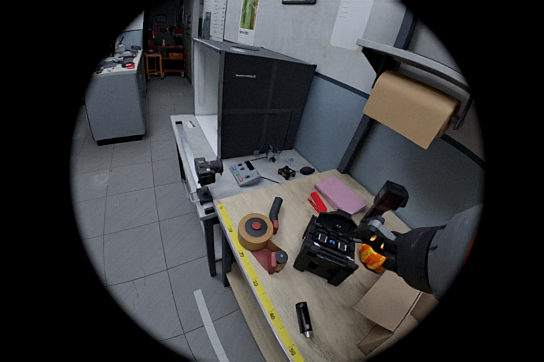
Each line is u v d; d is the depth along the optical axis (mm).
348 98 956
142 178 1805
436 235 147
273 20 1342
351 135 987
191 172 983
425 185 715
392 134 800
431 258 135
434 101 444
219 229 1290
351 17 825
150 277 1132
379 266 548
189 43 4175
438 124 443
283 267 526
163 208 1593
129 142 2218
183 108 3329
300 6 1082
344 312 469
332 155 1126
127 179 1745
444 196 656
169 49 5168
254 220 591
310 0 988
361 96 891
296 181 888
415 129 498
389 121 559
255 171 1027
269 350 787
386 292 417
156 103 3296
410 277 171
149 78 4236
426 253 155
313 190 861
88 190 1508
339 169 1032
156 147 2256
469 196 573
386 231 222
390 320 337
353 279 553
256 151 1231
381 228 223
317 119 1175
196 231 1497
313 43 1071
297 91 1107
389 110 552
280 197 719
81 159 1777
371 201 886
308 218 720
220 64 784
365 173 957
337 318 453
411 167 754
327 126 1117
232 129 1036
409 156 754
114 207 1465
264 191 788
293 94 1105
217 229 1287
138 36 2914
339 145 1067
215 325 1013
